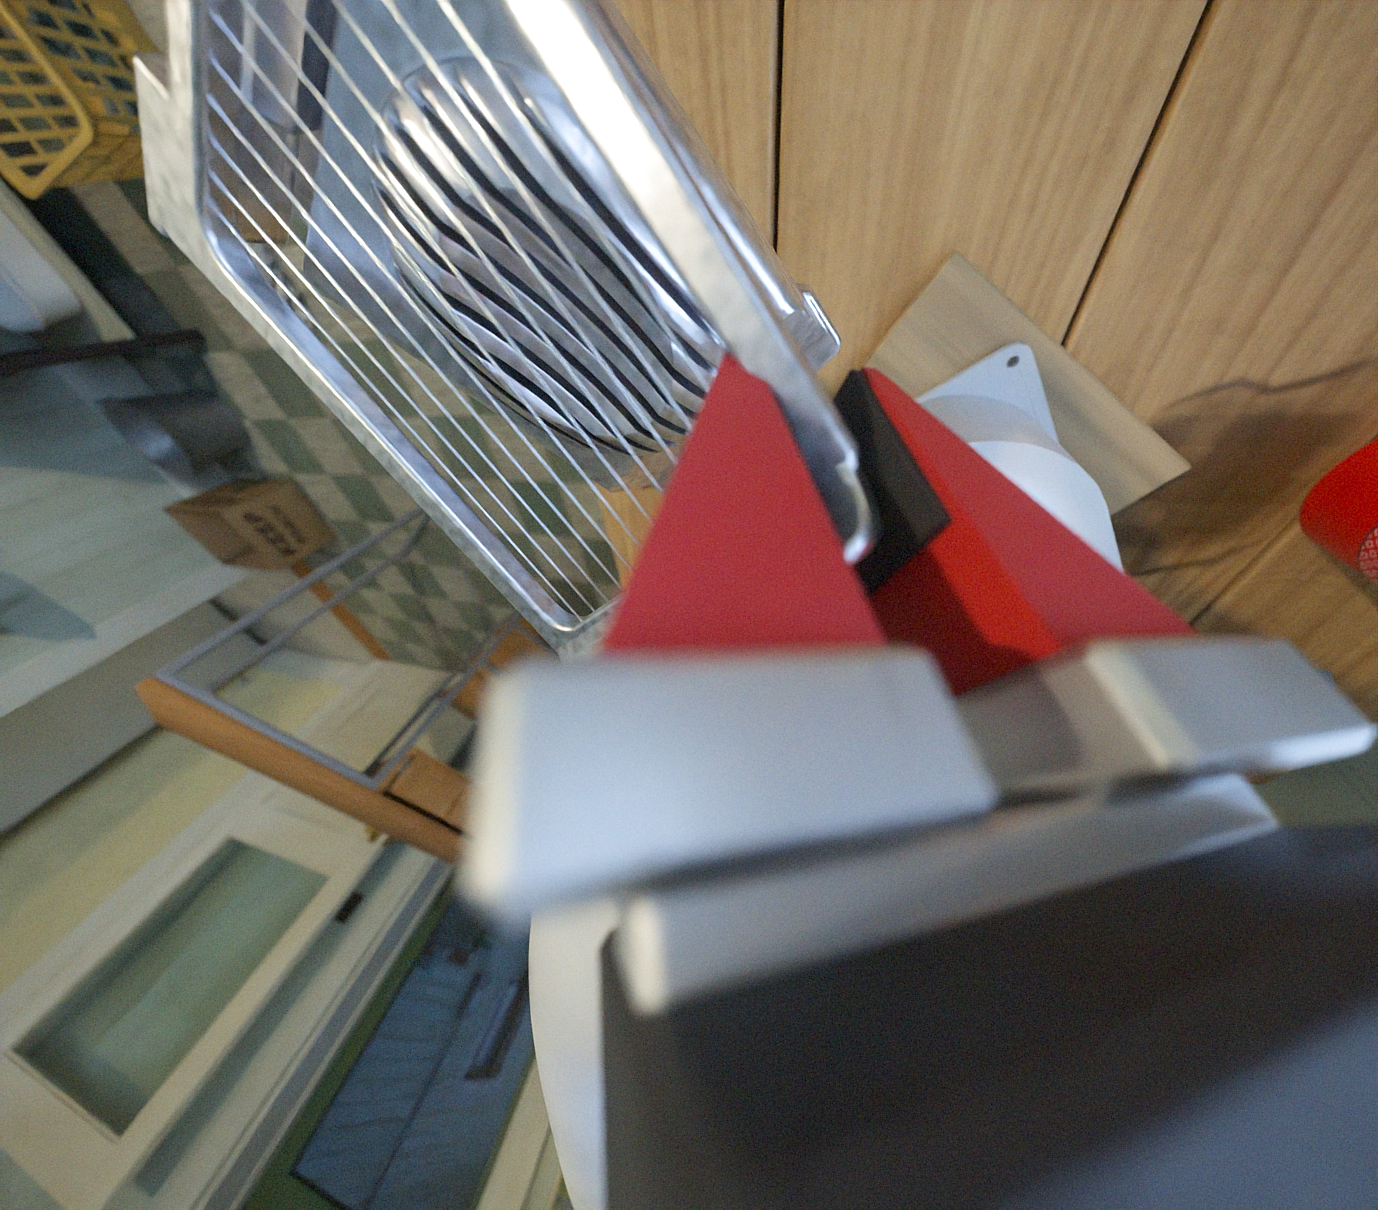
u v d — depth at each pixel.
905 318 0.209
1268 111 0.150
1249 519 0.233
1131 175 0.168
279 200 0.085
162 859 1.981
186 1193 1.306
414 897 1.922
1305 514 0.220
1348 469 0.202
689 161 0.073
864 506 0.052
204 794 2.408
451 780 1.341
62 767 2.463
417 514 1.573
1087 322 0.199
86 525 1.586
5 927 1.967
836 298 0.219
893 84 0.168
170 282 1.322
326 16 0.066
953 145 0.174
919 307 0.205
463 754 2.442
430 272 0.078
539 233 0.076
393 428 0.086
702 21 0.171
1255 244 0.170
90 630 1.617
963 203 0.184
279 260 1.175
